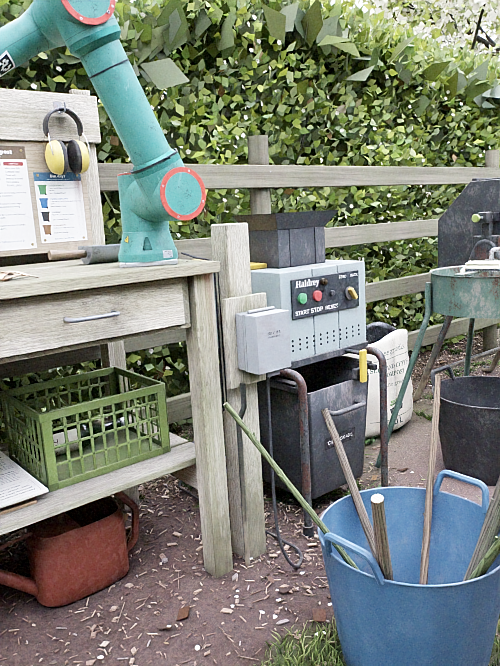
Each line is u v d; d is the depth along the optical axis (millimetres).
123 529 1631
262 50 2803
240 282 1566
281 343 1537
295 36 2902
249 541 1690
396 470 2220
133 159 1299
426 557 1361
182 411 2283
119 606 1528
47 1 1161
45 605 1523
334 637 1342
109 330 1345
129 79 1229
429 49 3488
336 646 1341
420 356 3902
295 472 1881
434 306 2067
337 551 1374
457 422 2044
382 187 3228
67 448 1466
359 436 1969
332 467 1905
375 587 1103
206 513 1607
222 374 1639
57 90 2299
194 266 1441
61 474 1537
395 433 2584
